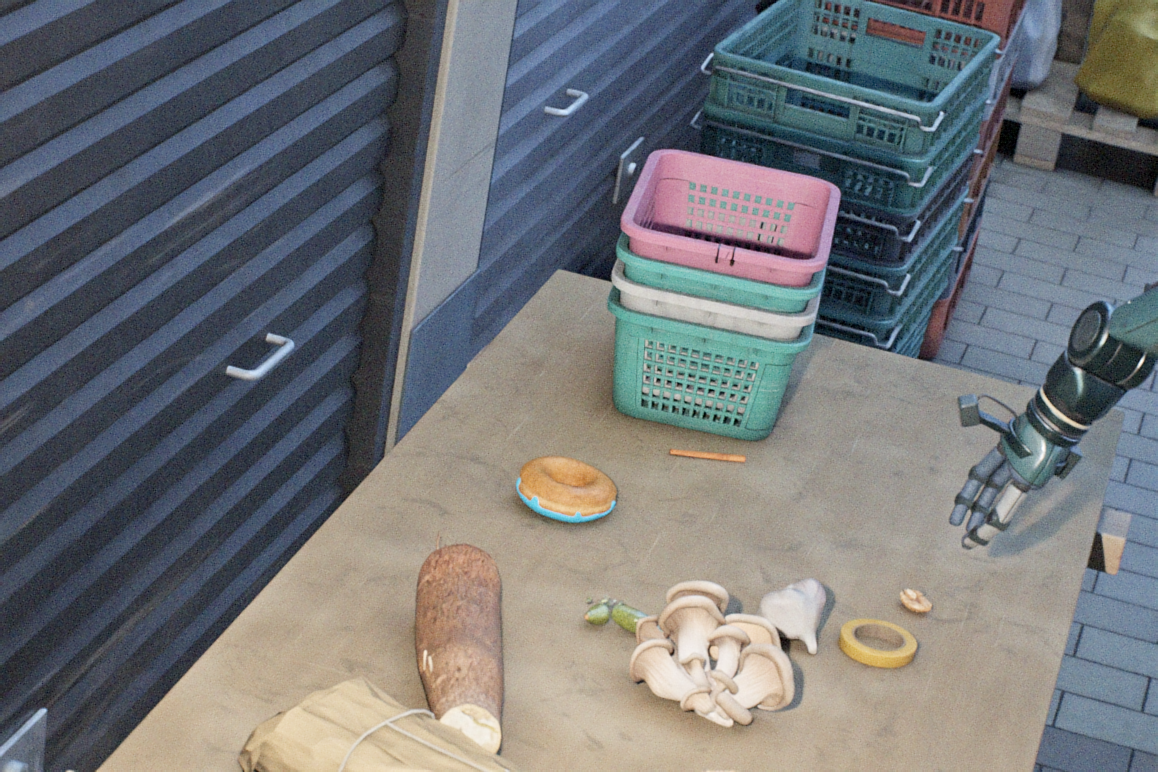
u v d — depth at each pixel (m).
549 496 2.655
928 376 3.175
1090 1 6.924
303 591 2.458
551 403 2.934
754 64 4.487
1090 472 2.987
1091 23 7.050
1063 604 2.672
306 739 2.105
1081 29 6.955
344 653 2.366
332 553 2.535
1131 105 6.593
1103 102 6.658
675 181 3.100
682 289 2.857
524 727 2.298
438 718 2.202
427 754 2.086
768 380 2.882
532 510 2.686
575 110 4.334
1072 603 2.677
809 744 2.344
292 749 2.110
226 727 2.222
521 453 2.804
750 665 2.358
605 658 2.431
